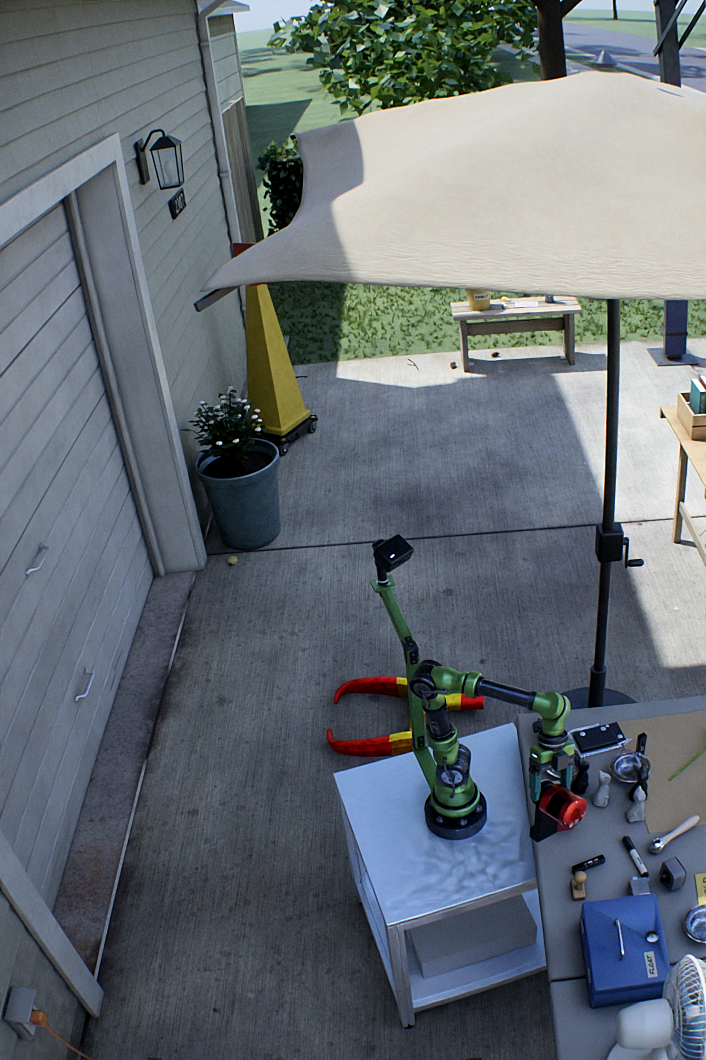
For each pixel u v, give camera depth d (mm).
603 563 3013
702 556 4008
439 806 2356
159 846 3262
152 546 4622
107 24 3532
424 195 1735
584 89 2037
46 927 2393
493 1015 2539
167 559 4721
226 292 1608
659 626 3973
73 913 3015
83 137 3290
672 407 4119
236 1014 2635
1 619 2928
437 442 5615
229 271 1625
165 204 4479
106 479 4100
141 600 4484
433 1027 2531
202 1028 2595
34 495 3283
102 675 3843
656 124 1945
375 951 2800
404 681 3771
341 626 4246
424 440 5654
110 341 4054
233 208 6032
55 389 3555
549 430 5596
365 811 2496
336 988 2693
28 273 3286
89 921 2982
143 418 4271
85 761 3538
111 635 4006
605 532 2930
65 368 3658
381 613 4293
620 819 2258
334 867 3115
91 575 3822
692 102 1974
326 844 3206
